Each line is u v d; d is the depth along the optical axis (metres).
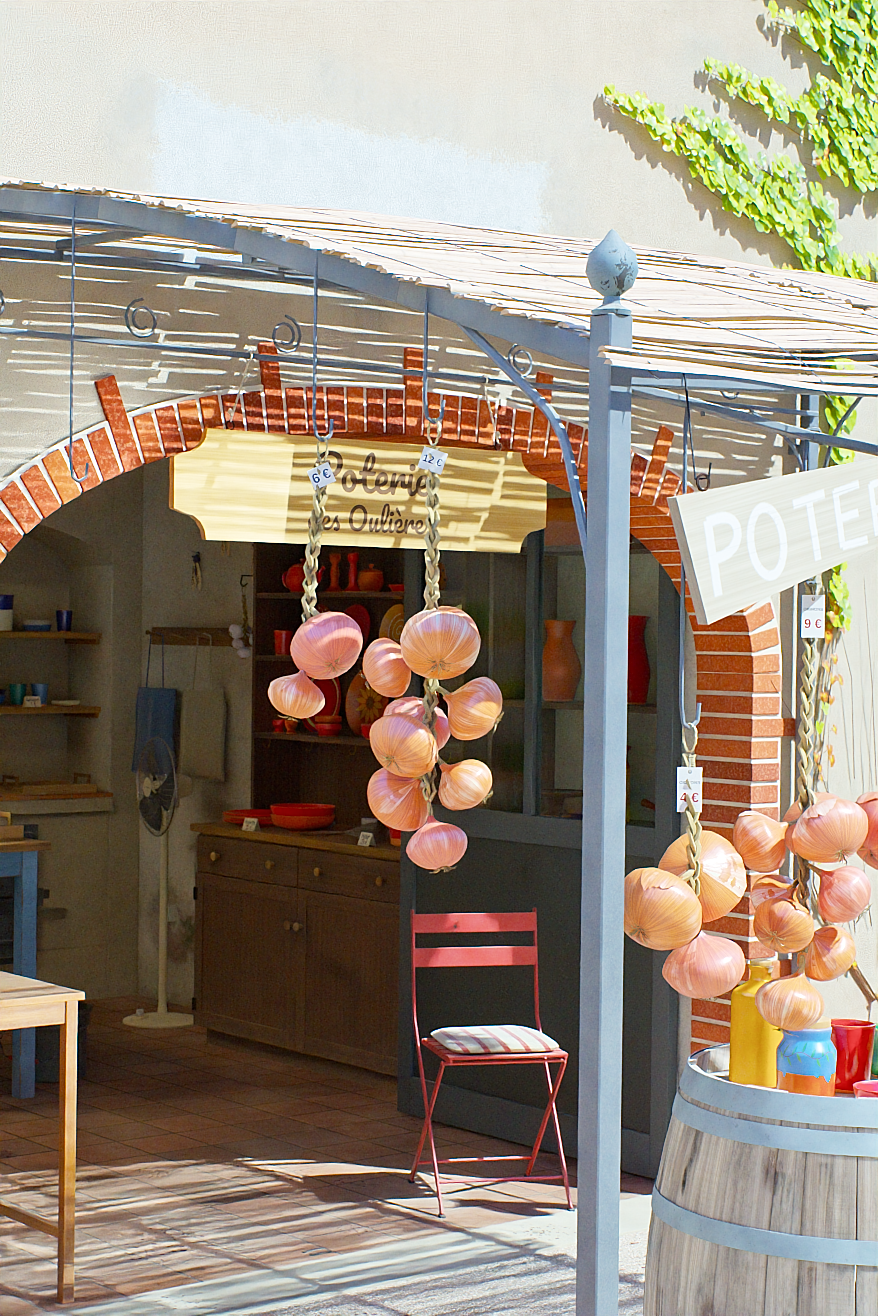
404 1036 7.924
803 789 3.181
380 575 8.870
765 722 6.756
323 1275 5.943
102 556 10.337
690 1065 4.054
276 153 5.661
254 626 9.334
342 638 3.326
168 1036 9.414
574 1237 6.352
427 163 5.955
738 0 6.654
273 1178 6.995
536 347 3.021
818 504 3.108
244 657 9.441
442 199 5.988
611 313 2.907
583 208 6.294
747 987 4.106
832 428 6.897
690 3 6.534
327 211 4.148
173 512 10.263
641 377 2.964
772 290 3.885
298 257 3.437
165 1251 6.157
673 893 2.937
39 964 10.164
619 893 2.931
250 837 8.902
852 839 3.104
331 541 5.674
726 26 6.625
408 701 3.253
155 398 5.458
